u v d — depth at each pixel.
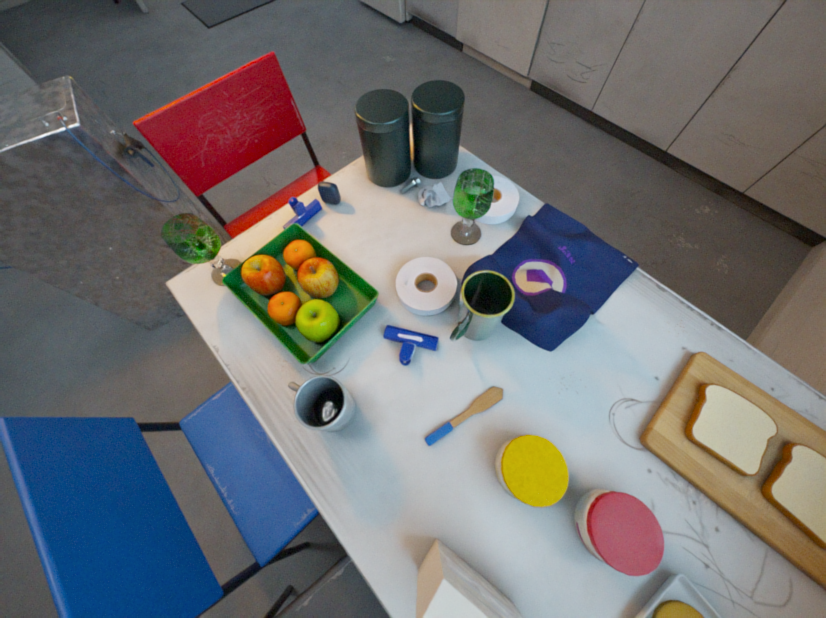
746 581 0.454
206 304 0.664
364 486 0.519
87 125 0.830
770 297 1.436
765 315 1.390
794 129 1.300
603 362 0.589
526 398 0.567
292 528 0.744
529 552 0.476
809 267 1.414
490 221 0.717
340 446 0.544
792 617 0.437
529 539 0.483
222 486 0.784
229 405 0.864
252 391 0.587
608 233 1.605
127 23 2.591
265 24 2.518
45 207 0.893
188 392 1.345
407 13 2.367
